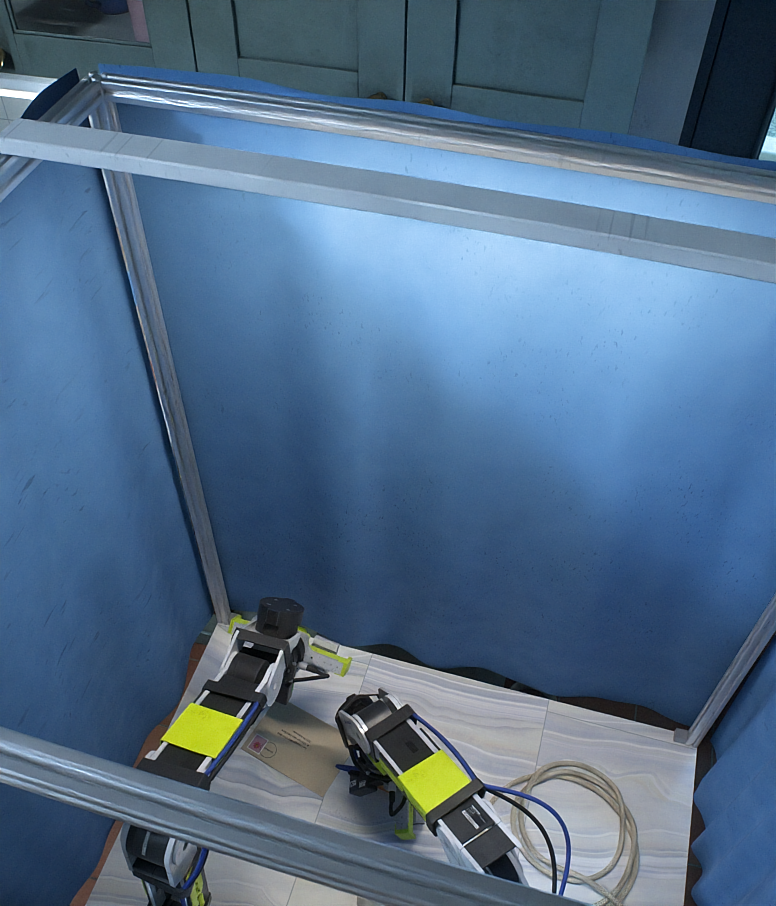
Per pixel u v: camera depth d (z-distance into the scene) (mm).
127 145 733
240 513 1400
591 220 663
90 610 1173
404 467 1204
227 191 948
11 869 1114
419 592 1407
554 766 1430
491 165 826
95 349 1024
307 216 929
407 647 1562
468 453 1126
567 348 972
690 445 1022
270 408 1193
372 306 1001
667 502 1104
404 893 376
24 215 827
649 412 993
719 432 998
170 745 1008
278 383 1151
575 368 990
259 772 1433
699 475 1056
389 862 385
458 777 1104
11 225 813
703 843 1309
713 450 1021
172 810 399
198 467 1326
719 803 1313
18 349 876
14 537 953
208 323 1104
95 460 1061
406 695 1519
